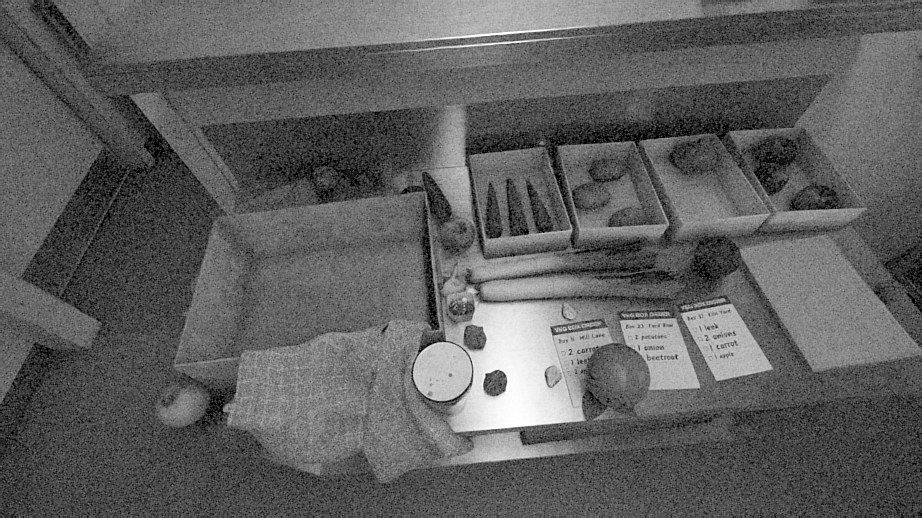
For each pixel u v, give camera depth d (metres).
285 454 0.635
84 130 2.066
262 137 0.893
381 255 0.859
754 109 0.931
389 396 0.622
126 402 1.586
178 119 0.833
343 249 0.872
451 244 0.812
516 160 0.958
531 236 0.796
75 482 1.432
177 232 2.069
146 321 1.785
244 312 0.795
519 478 1.382
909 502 1.298
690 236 0.836
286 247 0.846
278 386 0.563
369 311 0.785
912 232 1.447
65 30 1.822
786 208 0.886
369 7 0.537
